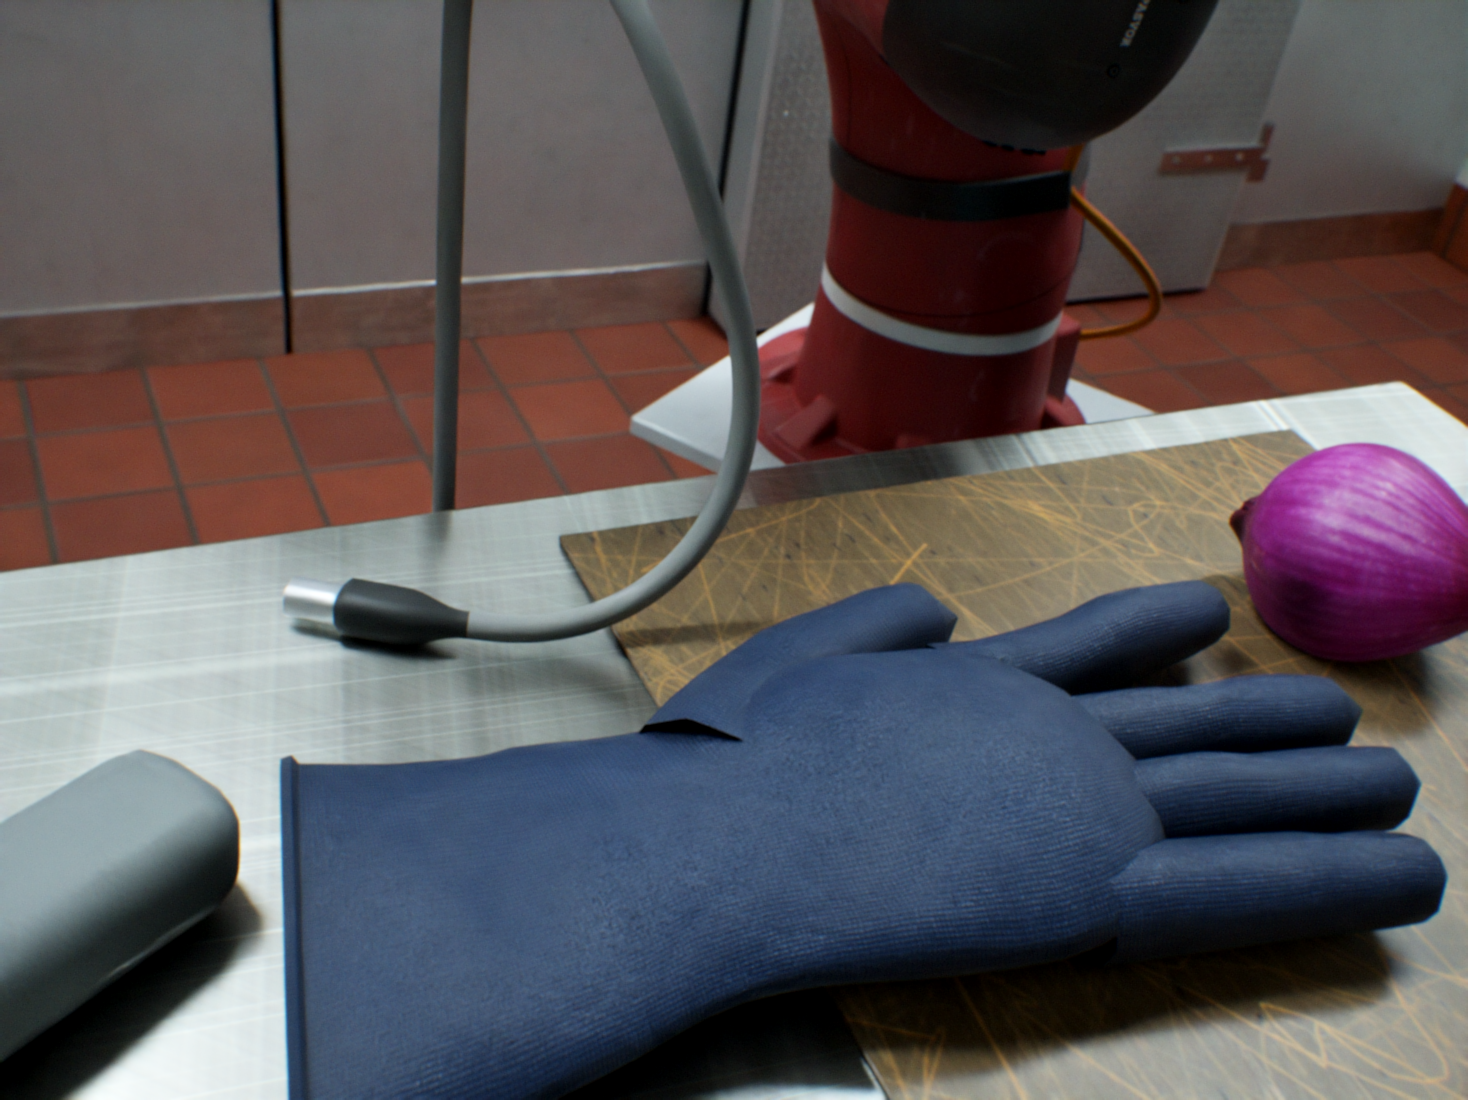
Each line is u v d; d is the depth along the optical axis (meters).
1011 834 0.356
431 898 0.334
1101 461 0.570
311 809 0.354
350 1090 0.301
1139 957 0.364
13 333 2.131
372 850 0.344
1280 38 2.646
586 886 0.340
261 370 2.280
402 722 0.415
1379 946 0.395
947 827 0.355
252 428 2.154
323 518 2.013
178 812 0.335
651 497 0.516
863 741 0.372
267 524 1.985
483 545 0.483
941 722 0.377
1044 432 0.587
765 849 0.349
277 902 0.362
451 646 0.442
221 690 0.416
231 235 2.182
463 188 0.474
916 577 0.496
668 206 2.449
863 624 0.424
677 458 2.240
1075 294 2.797
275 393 2.235
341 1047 0.306
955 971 0.344
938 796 0.360
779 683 0.392
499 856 0.346
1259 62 2.658
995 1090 0.344
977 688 0.390
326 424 2.187
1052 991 0.369
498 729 0.418
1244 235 3.019
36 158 2.014
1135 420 0.604
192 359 2.262
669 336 2.530
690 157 0.391
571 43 2.225
